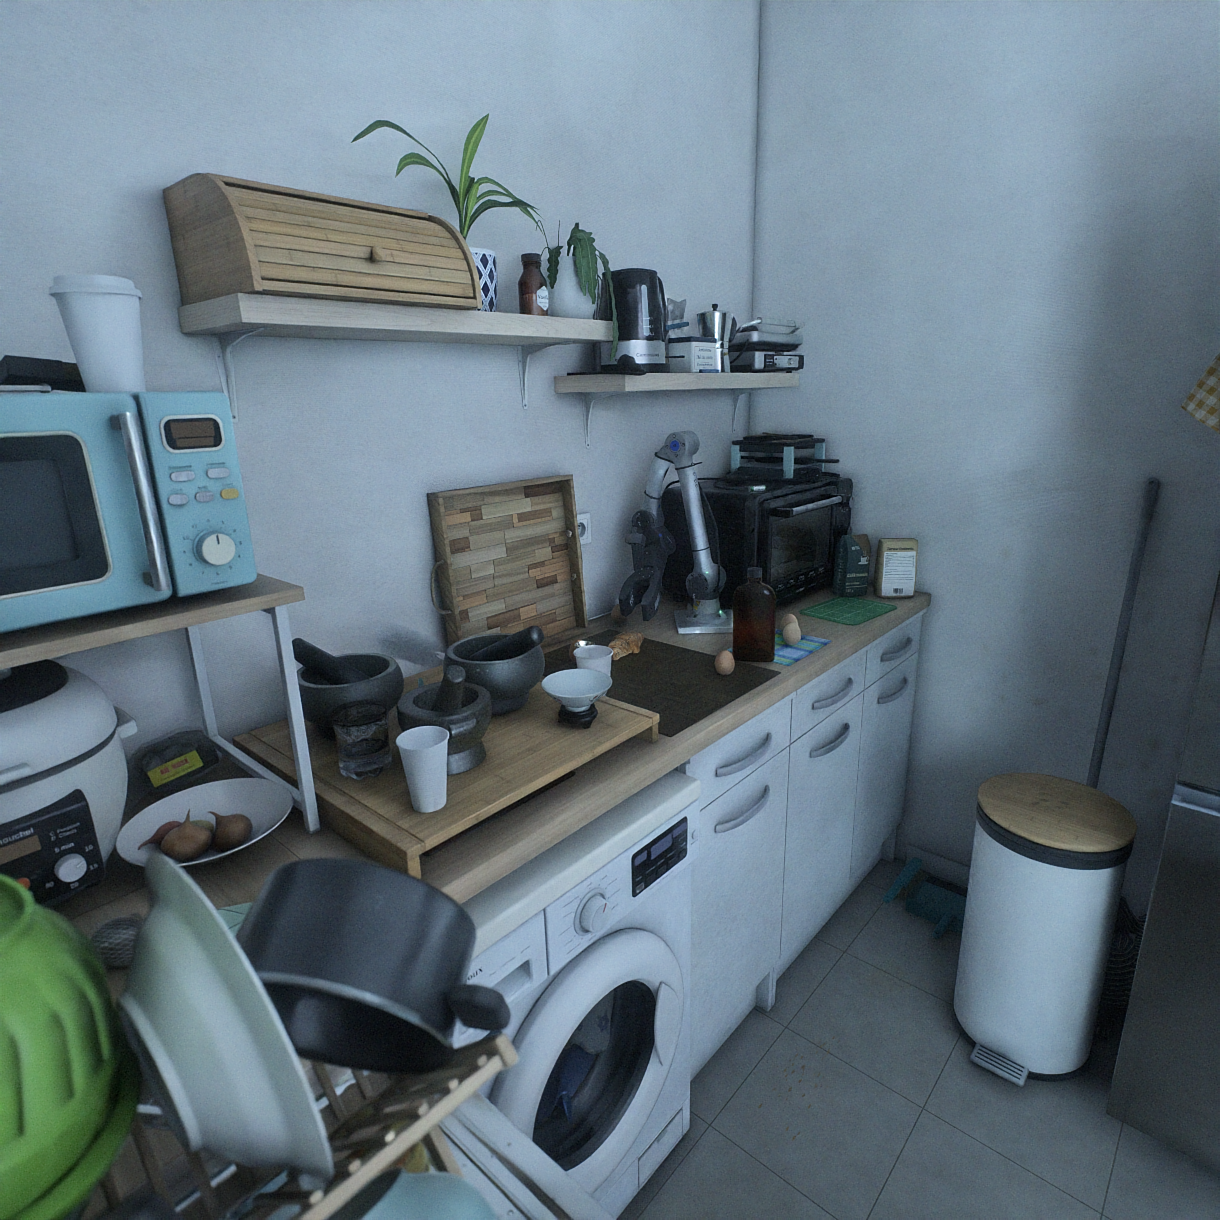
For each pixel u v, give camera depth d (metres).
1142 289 1.702
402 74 1.367
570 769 1.134
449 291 1.226
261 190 1.097
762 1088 1.658
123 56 1.056
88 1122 0.363
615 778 1.183
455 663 1.254
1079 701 1.981
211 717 1.256
